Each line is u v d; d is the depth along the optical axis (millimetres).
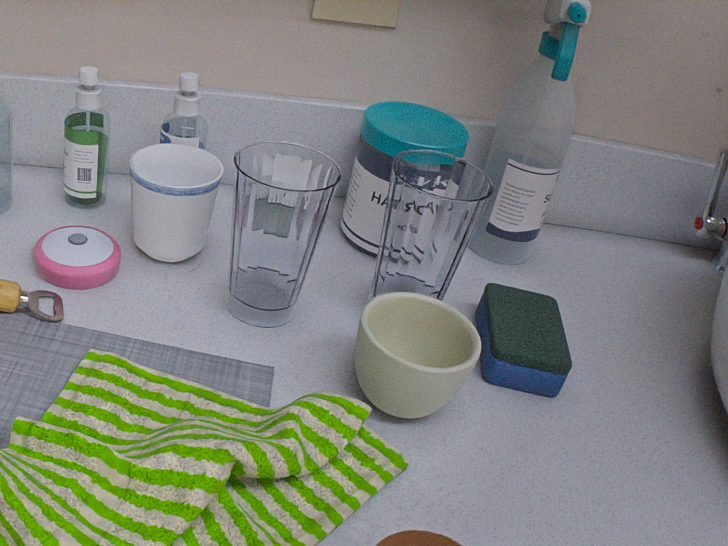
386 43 673
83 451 455
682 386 501
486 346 537
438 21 647
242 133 743
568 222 698
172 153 672
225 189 772
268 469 430
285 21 688
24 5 742
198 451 428
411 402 473
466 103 682
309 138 728
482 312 569
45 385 546
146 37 731
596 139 650
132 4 716
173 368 556
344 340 576
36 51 767
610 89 627
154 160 672
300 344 575
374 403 502
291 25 688
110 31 737
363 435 490
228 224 718
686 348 537
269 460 428
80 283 635
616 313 583
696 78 587
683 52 579
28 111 787
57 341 585
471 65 660
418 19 652
